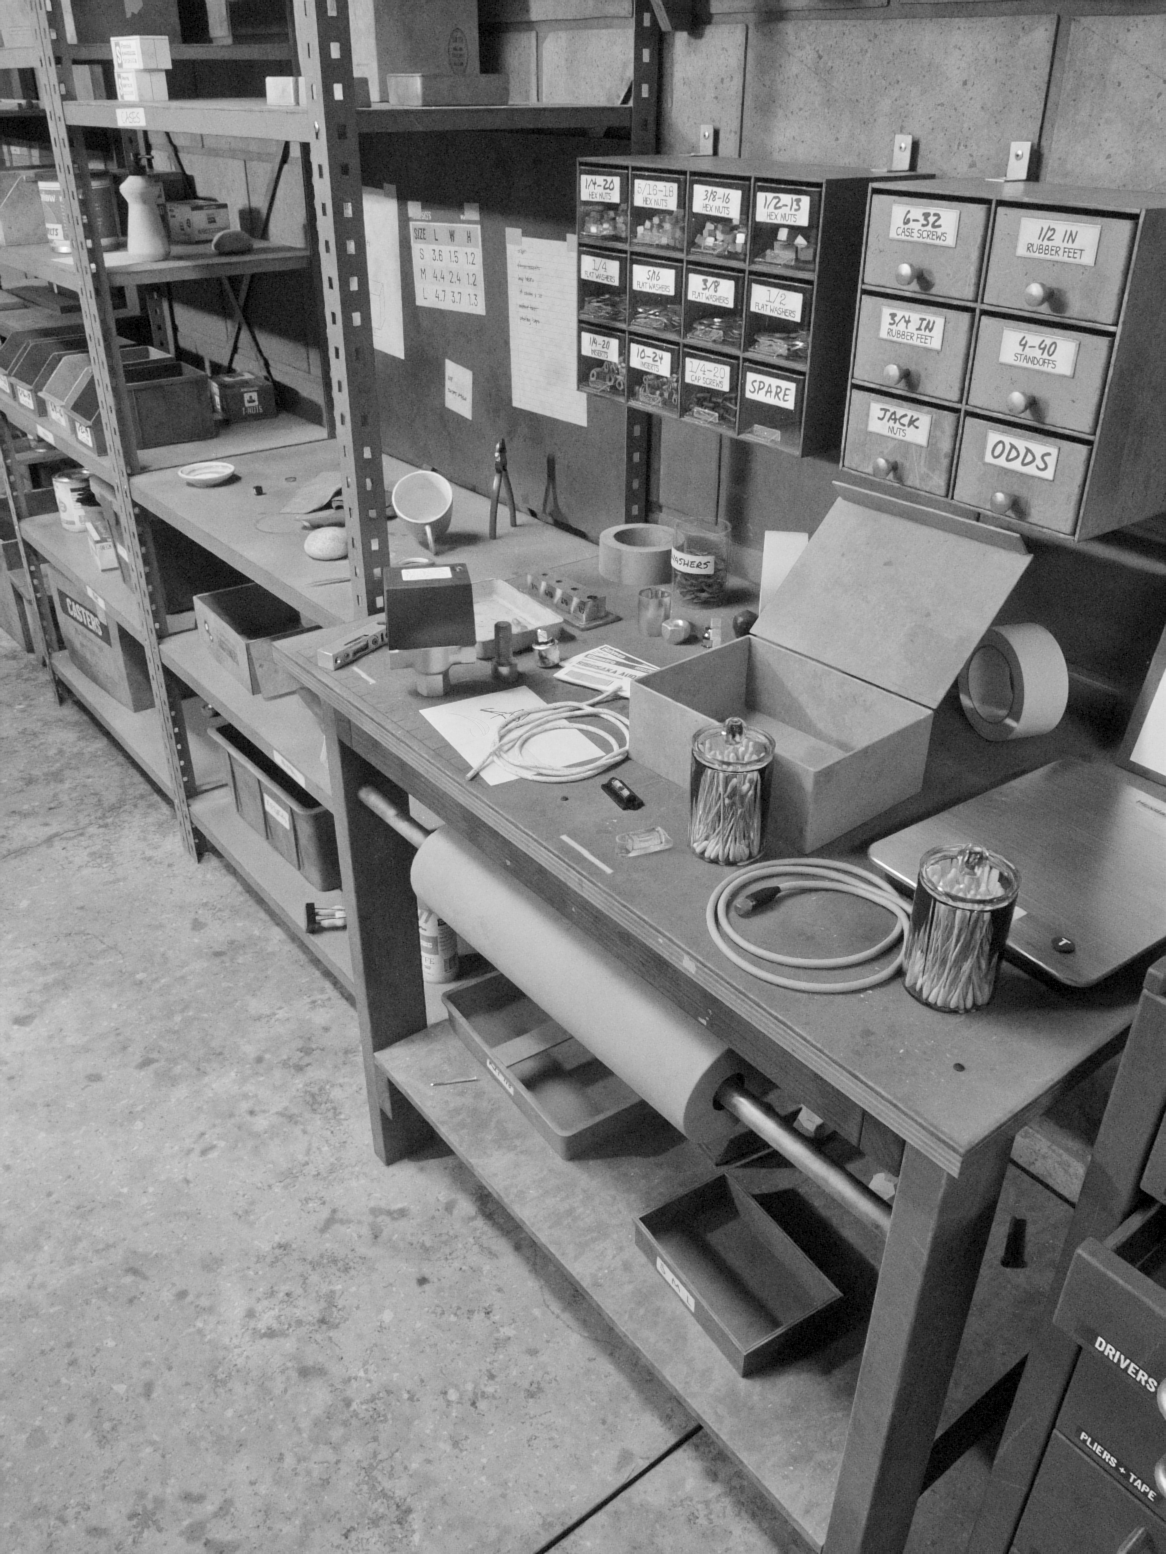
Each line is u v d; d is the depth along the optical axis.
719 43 1.401
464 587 1.250
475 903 1.279
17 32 2.027
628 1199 1.512
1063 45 1.098
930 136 1.228
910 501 1.392
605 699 1.319
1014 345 1.037
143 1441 1.473
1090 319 0.978
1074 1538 0.928
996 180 1.142
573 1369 1.564
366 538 1.489
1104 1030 0.866
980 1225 0.935
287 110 1.315
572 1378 1.553
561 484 1.882
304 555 1.820
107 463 2.246
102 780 2.856
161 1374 1.551
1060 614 1.283
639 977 1.141
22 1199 1.792
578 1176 1.543
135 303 3.026
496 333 1.895
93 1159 1.860
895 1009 0.886
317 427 2.474
